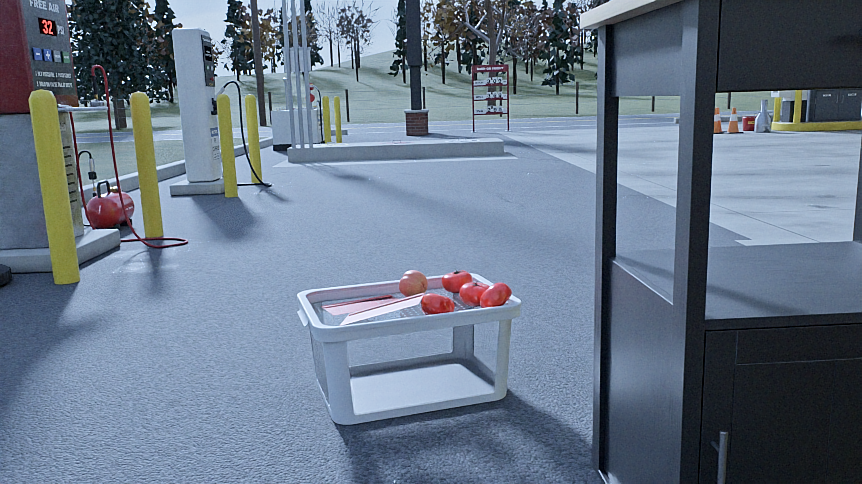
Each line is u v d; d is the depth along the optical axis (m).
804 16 0.870
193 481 1.575
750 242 3.813
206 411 1.933
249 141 7.340
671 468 1.014
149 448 1.734
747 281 1.120
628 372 1.225
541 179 6.950
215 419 1.882
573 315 2.662
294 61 9.796
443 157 9.888
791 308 0.976
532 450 1.662
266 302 2.973
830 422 0.982
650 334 1.109
